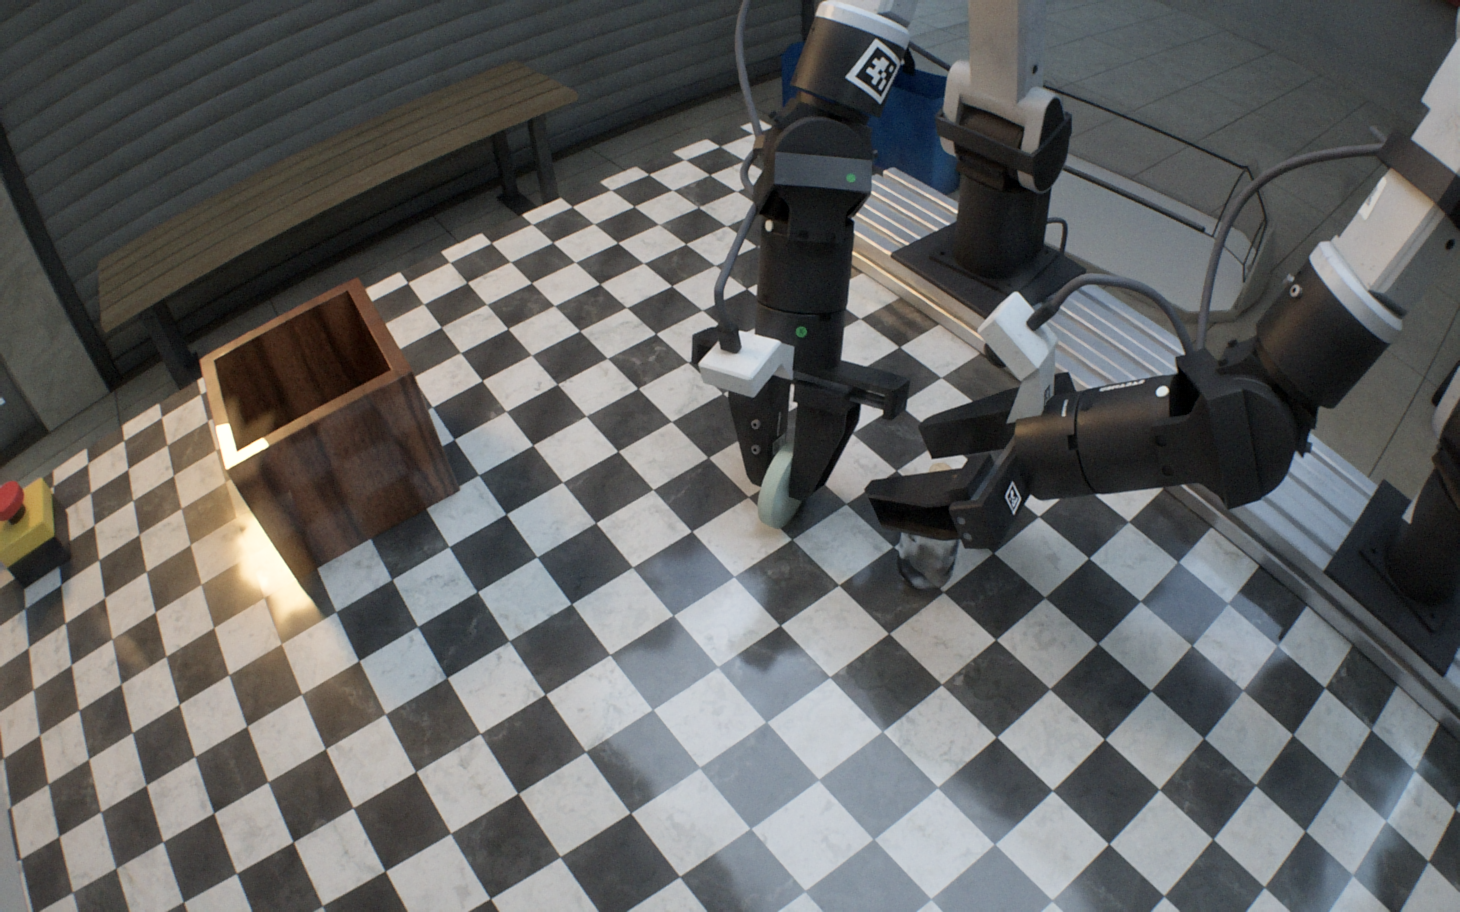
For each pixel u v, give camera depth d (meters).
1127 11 3.962
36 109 1.669
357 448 0.591
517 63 2.464
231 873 0.454
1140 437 0.413
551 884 0.462
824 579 0.603
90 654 0.569
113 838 0.461
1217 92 3.252
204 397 0.778
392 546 0.640
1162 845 0.449
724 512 0.648
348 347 0.692
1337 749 0.470
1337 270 0.321
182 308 2.336
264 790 0.498
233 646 0.578
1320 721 0.487
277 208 1.977
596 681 0.557
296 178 2.083
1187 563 0.589
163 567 0.631
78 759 0.502
